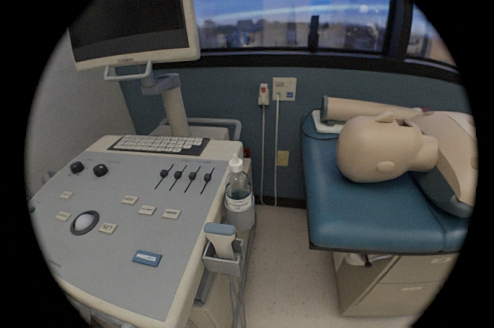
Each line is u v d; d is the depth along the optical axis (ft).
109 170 1.755
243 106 3.614
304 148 2.459
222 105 3.669
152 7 1.264
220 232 1.018
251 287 3.481
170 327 0.807
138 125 4.251
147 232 1.215
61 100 2.572
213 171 1.694
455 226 1.333
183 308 0.903
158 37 1.389
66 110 2.685
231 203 1.376
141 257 1.060
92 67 1.606
